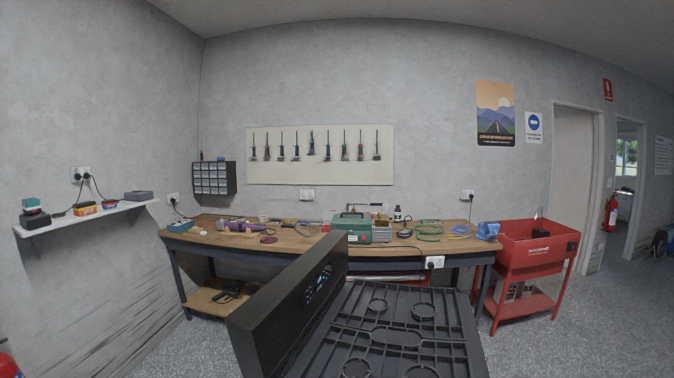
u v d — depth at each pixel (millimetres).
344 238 993
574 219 2097
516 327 1427
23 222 382
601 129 1695
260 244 1359
